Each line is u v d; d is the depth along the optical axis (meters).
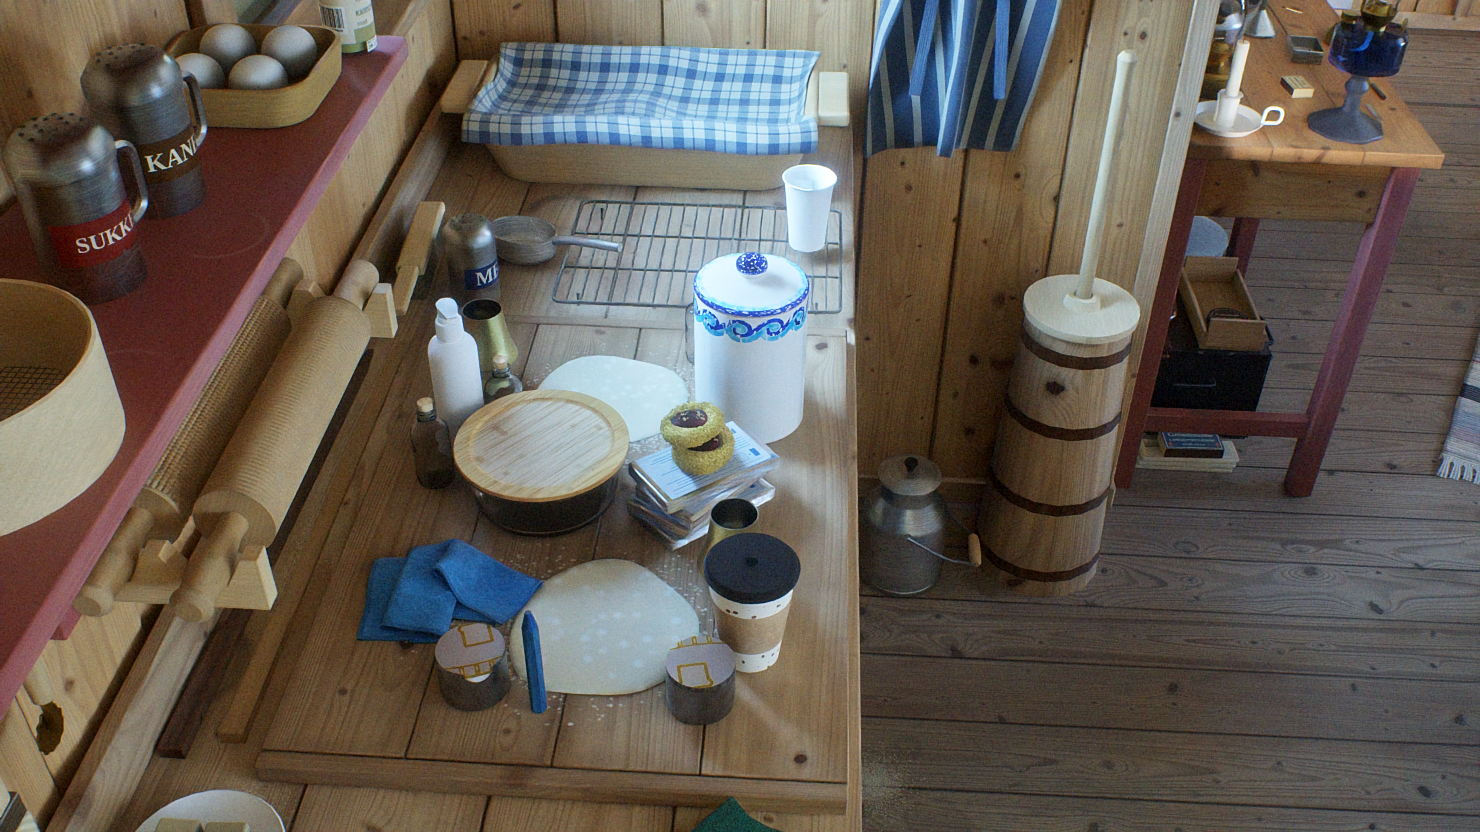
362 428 1.554
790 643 1.277
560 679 1.235
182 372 0.824
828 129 2.174
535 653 1.161
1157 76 2.183
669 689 1.192
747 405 1.473
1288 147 2.279
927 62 2.187
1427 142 2.302
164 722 1.210
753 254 1.432
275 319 1.243
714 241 1.896
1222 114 2.323
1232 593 2.528
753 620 1.192
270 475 1.060
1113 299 2.283
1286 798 2.165
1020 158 2.283
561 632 1.281
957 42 2.091
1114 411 2.324
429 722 1.199
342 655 1.259
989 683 2.351
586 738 1.187
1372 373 3.084
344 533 1.421
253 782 1.172
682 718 1.198
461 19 2.196
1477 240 3.563
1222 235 3.078
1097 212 2.156
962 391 2.576
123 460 0.758
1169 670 2.377
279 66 1.089
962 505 2.715
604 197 1.992
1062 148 2.274
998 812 2.142
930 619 2.469
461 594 1.299
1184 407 2.850
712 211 1.962
